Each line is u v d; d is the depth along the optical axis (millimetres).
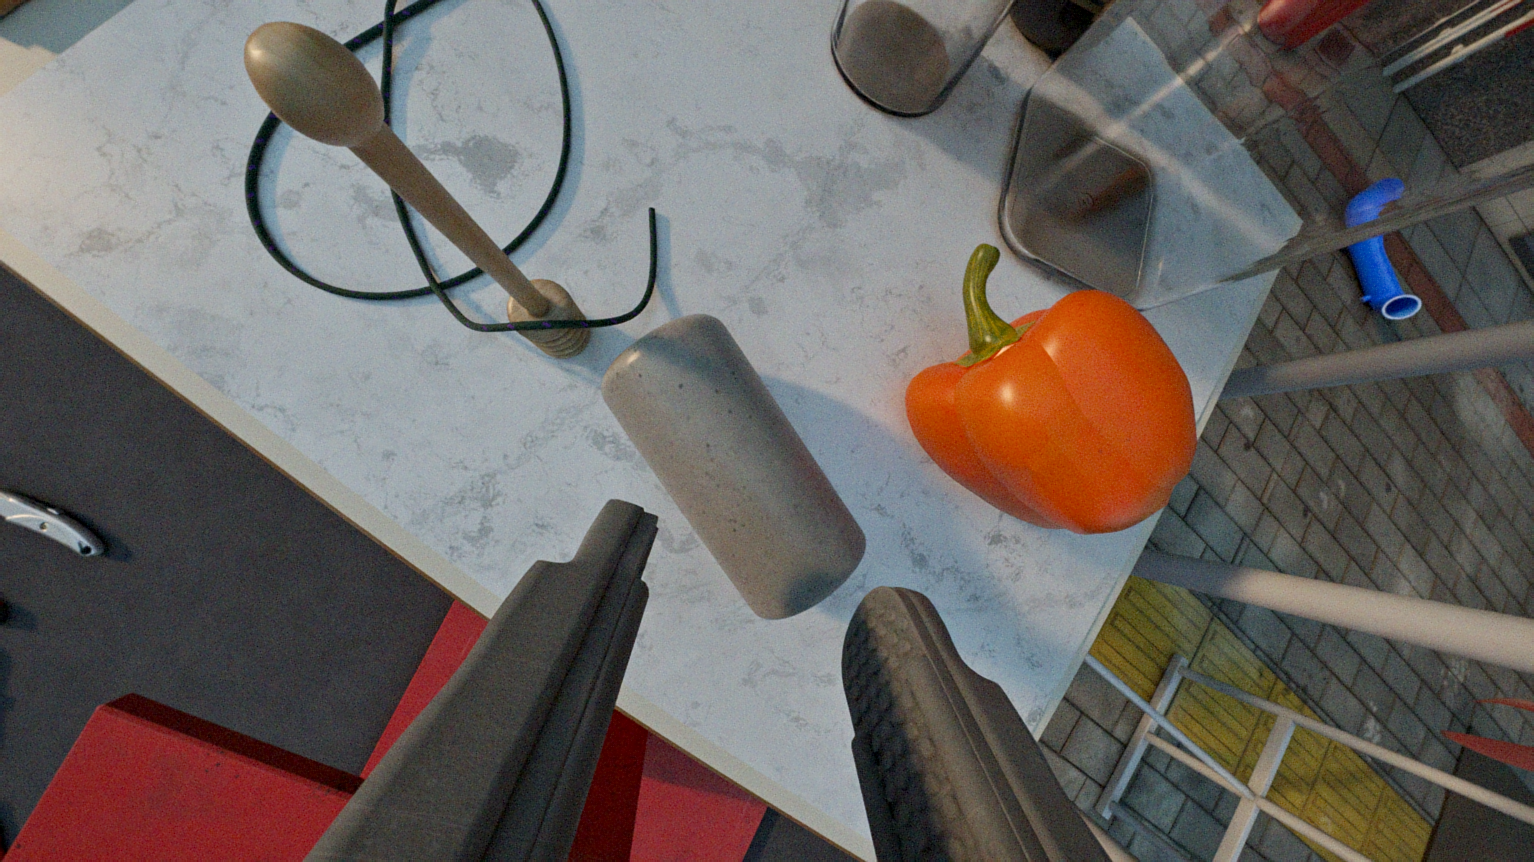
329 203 136
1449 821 1092
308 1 138
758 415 119
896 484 173
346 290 134
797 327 169
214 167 129
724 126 167
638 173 159
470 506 141
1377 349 228
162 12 128
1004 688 179
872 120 182
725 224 165
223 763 156
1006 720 62
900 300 179
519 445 145
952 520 178
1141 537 202
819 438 168
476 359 144
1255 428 1001
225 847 154
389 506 135
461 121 146
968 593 178
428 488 138
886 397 175
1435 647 154
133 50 126
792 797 159
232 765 156
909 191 183
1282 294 1053
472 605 140
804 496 119
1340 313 1109
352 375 135
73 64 122
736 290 164
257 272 131
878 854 61
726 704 154
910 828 60
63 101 121
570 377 150
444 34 147
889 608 87
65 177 120
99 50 124
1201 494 946
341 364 135
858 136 180
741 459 114
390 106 142
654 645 150
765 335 166
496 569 141
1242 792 665
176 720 158
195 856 152
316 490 132
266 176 132
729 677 155
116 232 123
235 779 156
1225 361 220
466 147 146
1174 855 699
